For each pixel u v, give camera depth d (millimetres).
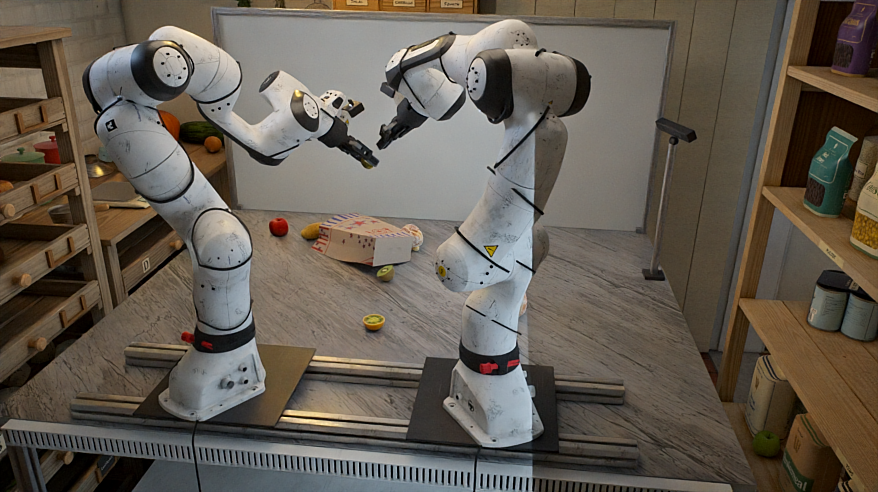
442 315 1862
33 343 1653
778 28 2659
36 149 2277
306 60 2369
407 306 1906
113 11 2833
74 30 2588
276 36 2349
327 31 2323
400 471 1322
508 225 1190
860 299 1627
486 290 1344
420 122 1655
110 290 2025
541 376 1516
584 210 2466
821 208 1525
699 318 3105
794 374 1518
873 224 1309
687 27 2625
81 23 2627
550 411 1398
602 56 2256
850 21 1471
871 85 1371
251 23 2341
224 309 1361
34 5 2368
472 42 1250
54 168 1795
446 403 1401
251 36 2358
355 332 1769
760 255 1814
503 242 1204
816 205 1539
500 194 1170
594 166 2400
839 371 1533
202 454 1361
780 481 1667
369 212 2562
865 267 1278
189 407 1366
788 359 1575
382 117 2417
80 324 2139
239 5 2778
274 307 1885
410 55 1417
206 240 1247
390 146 2454
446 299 1950
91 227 1887
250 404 1400
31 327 1681
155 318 1816
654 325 1834
